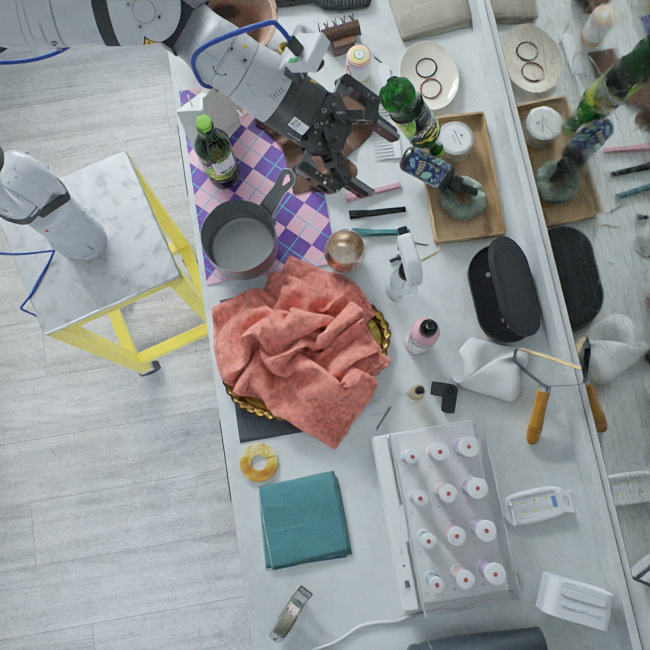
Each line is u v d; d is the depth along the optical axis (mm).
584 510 1171
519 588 1144
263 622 1144
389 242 1268
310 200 1282
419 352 1184
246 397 1214
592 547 1160
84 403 2080
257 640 1139
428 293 1248
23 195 1051
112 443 2056
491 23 1277
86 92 2277
